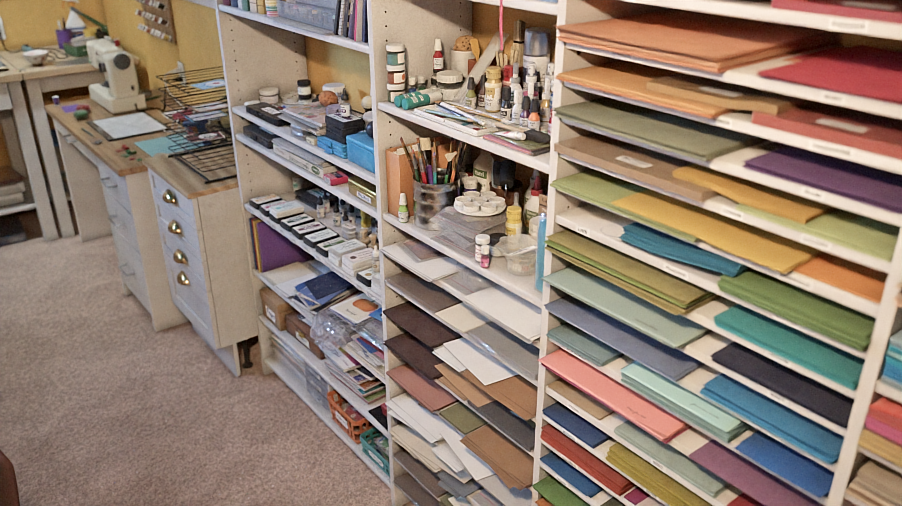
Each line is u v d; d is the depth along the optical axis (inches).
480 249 65.29
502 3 54.45
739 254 43.40
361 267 86.17
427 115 66.02
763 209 42.71
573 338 58.96
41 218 159.28
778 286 44.04
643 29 48.68
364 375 94.58
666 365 51.10
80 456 101.35
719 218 47.54
